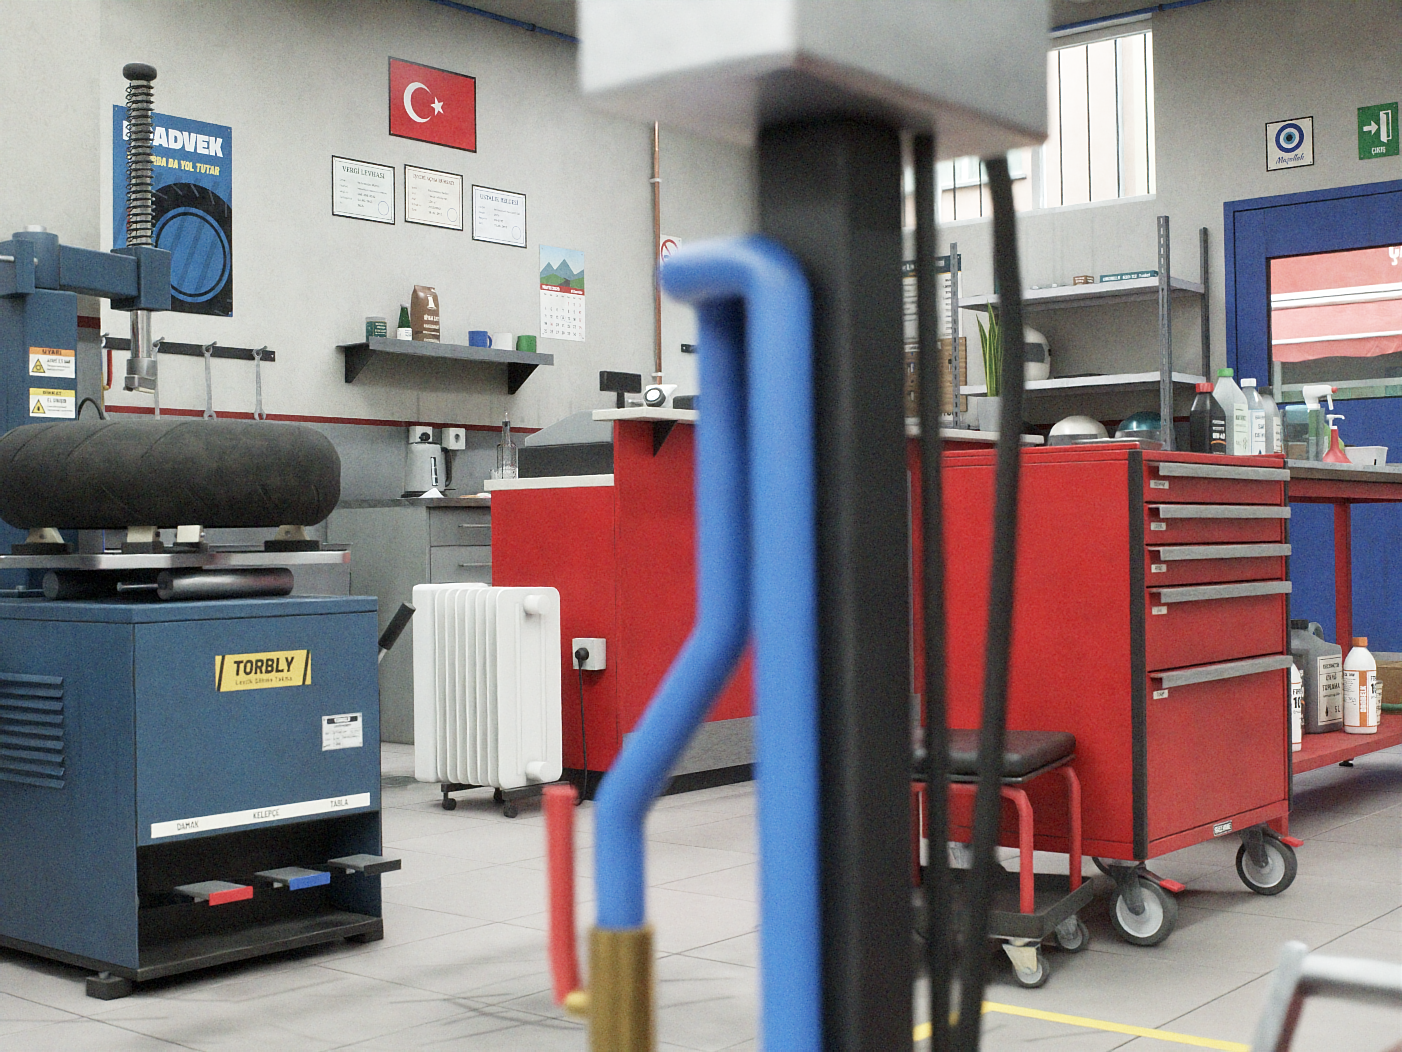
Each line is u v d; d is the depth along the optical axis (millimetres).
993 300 7737
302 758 3196
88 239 3848
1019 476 784
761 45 561
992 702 780
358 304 7115
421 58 7385
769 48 559
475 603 4920
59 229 3795
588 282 8132
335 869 3248
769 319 615
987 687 782
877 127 637
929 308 653
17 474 3067
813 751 618
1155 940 3213
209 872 3226
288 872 3094
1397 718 5147
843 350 621
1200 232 7555
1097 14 7860
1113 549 3218
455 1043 2669
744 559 672
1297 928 3353
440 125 7456
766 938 616
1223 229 7498
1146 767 3189
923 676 654
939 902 650
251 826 3109
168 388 6441
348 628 3280
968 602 3408
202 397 6551
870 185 632
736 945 3298
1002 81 654
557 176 7989
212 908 3229
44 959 3232
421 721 5065
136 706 2940
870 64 589
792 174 634
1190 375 7391
